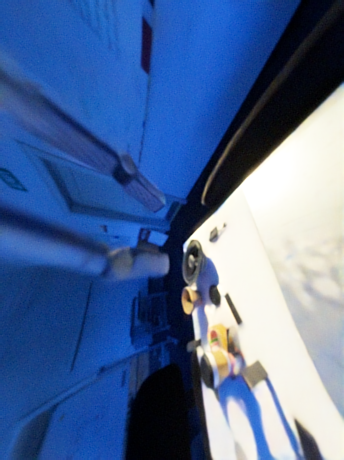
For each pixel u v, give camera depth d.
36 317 3.294
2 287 3.183
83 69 0.980
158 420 0.895
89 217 2.260
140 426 0.876
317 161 0.306
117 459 1.610
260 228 0.396
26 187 1.695
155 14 0.835
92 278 4.010
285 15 1.001
